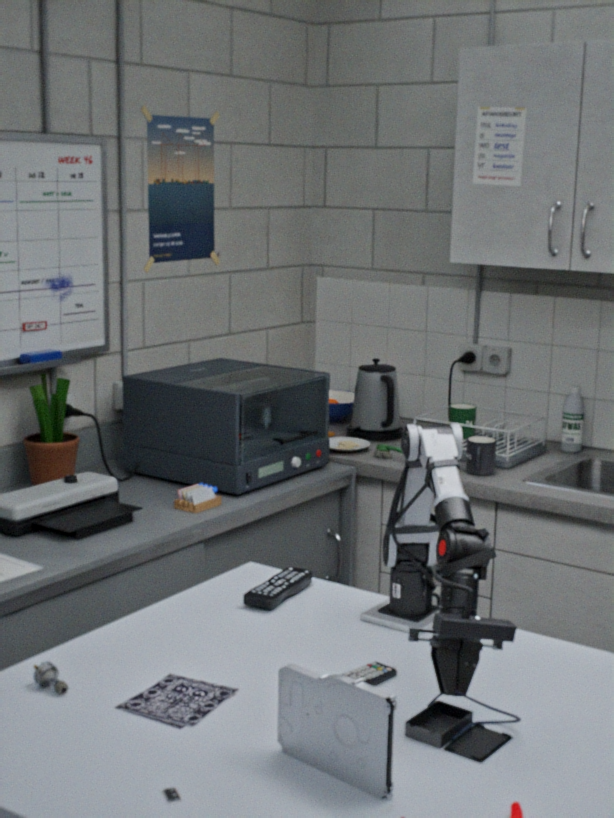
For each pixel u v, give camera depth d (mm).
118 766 1658
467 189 3323
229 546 2942
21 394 3063
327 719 1634
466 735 1764
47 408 3008
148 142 3330
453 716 1821
